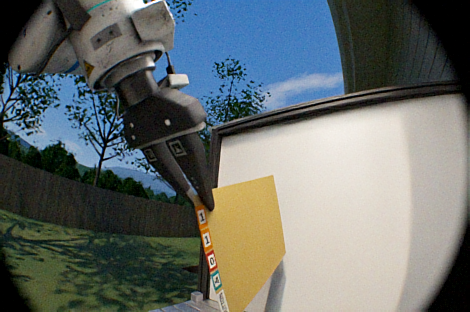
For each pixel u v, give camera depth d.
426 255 0.241
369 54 1.260
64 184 4.534
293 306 0.440
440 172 0.273
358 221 0.422
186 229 9.327
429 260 0.227
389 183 0.390
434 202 0.271
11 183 2.698
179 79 0.211
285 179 0.612
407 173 0.356
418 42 0.533
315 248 0.476
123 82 0.150
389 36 0.910
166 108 0.158
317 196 0.526
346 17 1.002
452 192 0.227
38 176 3.672
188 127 0.162
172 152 0.196
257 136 0.739
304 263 0.479
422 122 0.340
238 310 0.243
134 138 0.209
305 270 0.468
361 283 0.348
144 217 7.311
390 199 0.376
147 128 0.187
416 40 0.542
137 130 0.198
